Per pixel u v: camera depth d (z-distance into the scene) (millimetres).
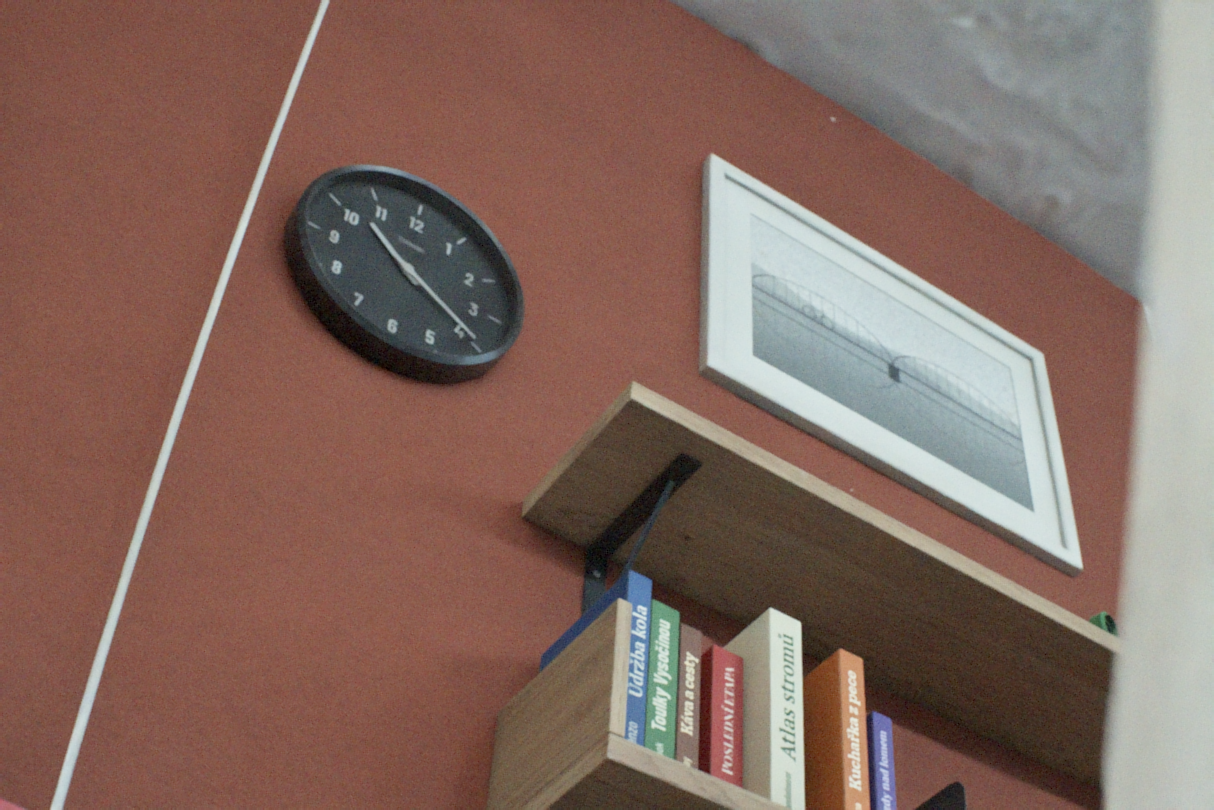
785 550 1765
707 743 1507
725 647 1644
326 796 1405
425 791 1468
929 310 2498
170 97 1845
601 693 1396
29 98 1714
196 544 1492
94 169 1707
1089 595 2291
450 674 1569
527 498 1759
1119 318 2913
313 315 1763
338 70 2054
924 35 2688
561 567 1742
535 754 1454
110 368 1559
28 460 1439
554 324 1984
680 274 2198
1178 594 326
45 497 1426
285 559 1542
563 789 1375
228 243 1755
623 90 2410
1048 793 1966
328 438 1667
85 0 1863
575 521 1752
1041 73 2716
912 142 2824
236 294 1716
